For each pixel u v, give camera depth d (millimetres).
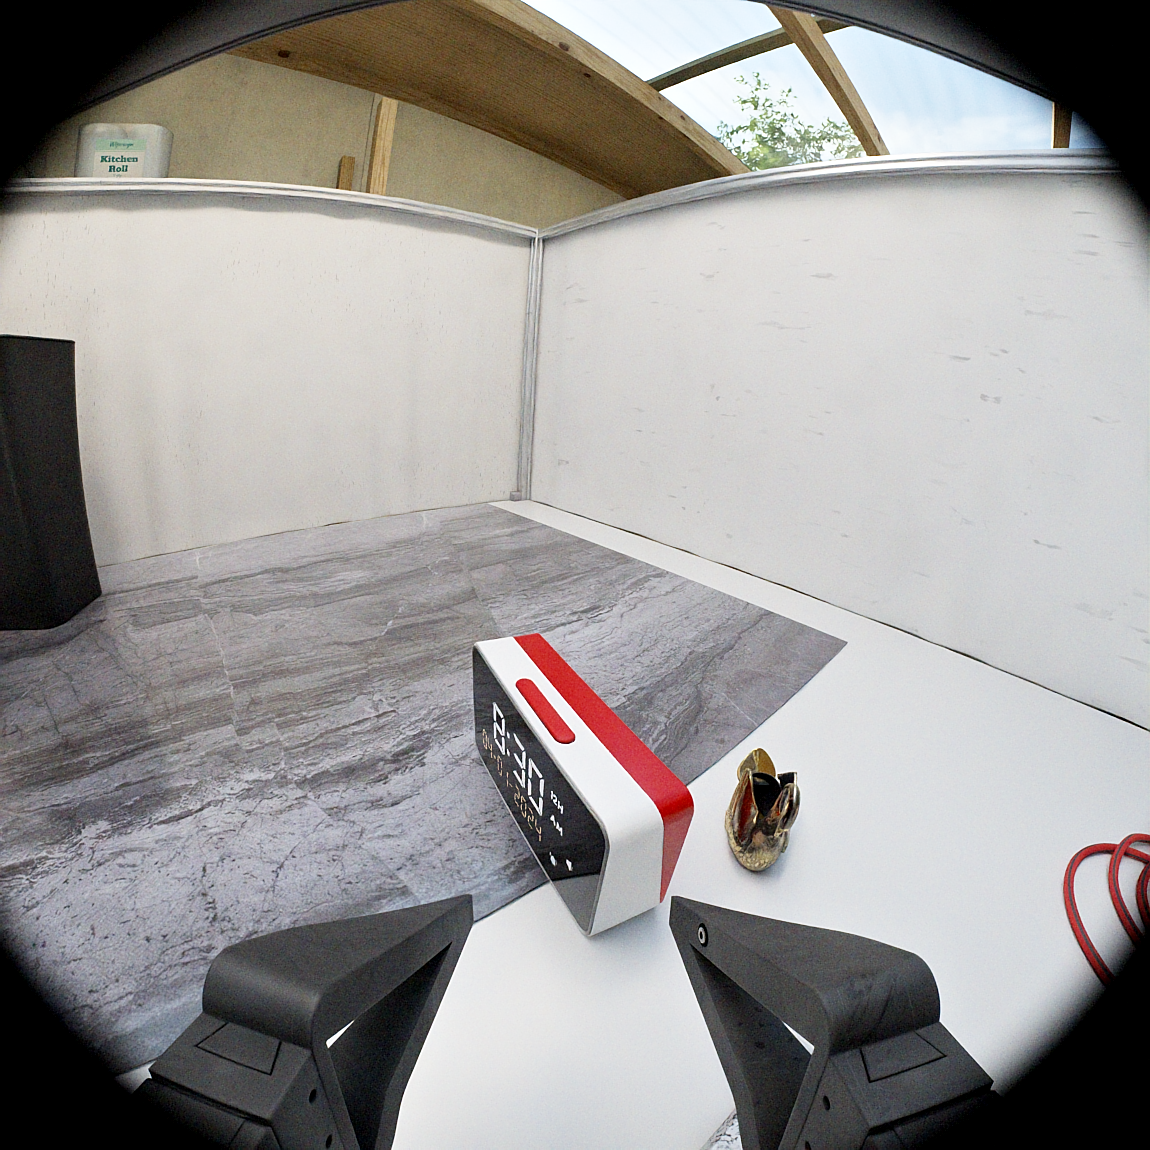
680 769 294
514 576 602
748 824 218
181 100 678
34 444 306
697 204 591
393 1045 63
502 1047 129
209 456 611
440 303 788
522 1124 100
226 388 597
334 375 714
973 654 443
